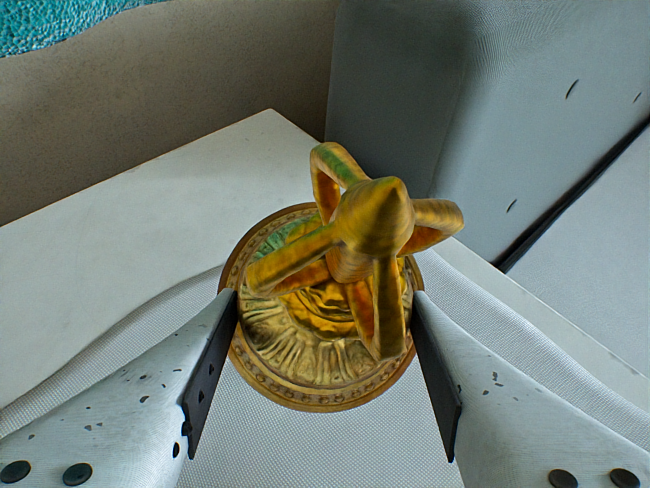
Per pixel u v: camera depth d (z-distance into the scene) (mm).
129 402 91
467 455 88
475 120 366
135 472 76
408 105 365
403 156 398
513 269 760
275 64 604
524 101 416
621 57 588
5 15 169
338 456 242
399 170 410
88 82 445
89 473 73
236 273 168
